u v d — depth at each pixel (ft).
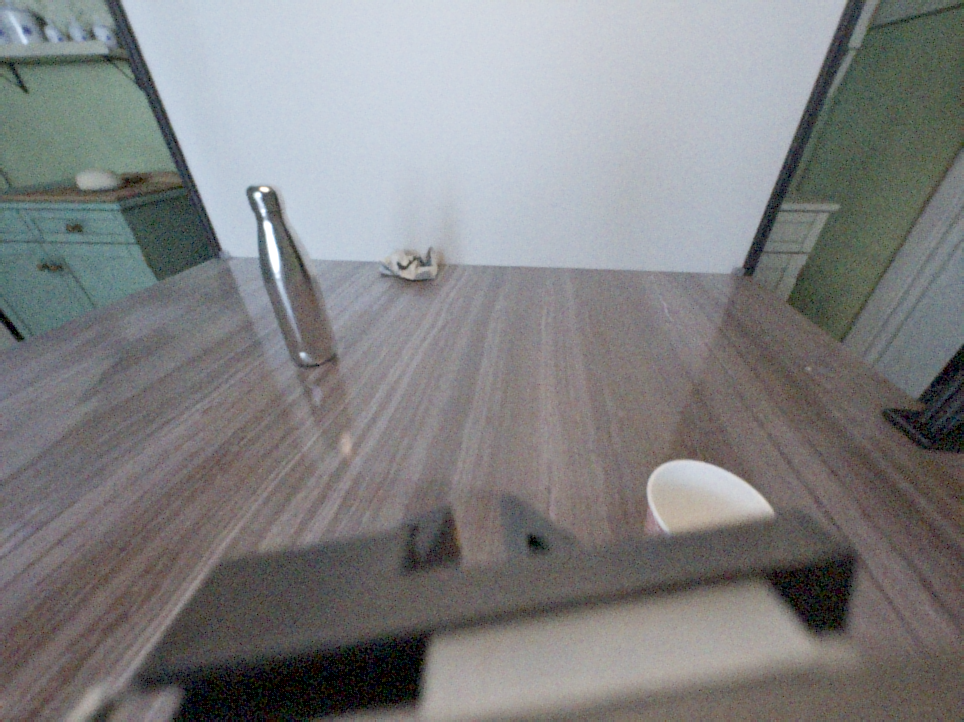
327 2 2.250
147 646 0.850
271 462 1.305
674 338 2.003
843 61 3.698
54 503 1.173
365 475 1.253
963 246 3.306
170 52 2.504
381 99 2.492
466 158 2.622
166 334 2.103
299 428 1.448
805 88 2.177
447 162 2.652
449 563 0.270
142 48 2.513
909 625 0.869
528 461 1.296
